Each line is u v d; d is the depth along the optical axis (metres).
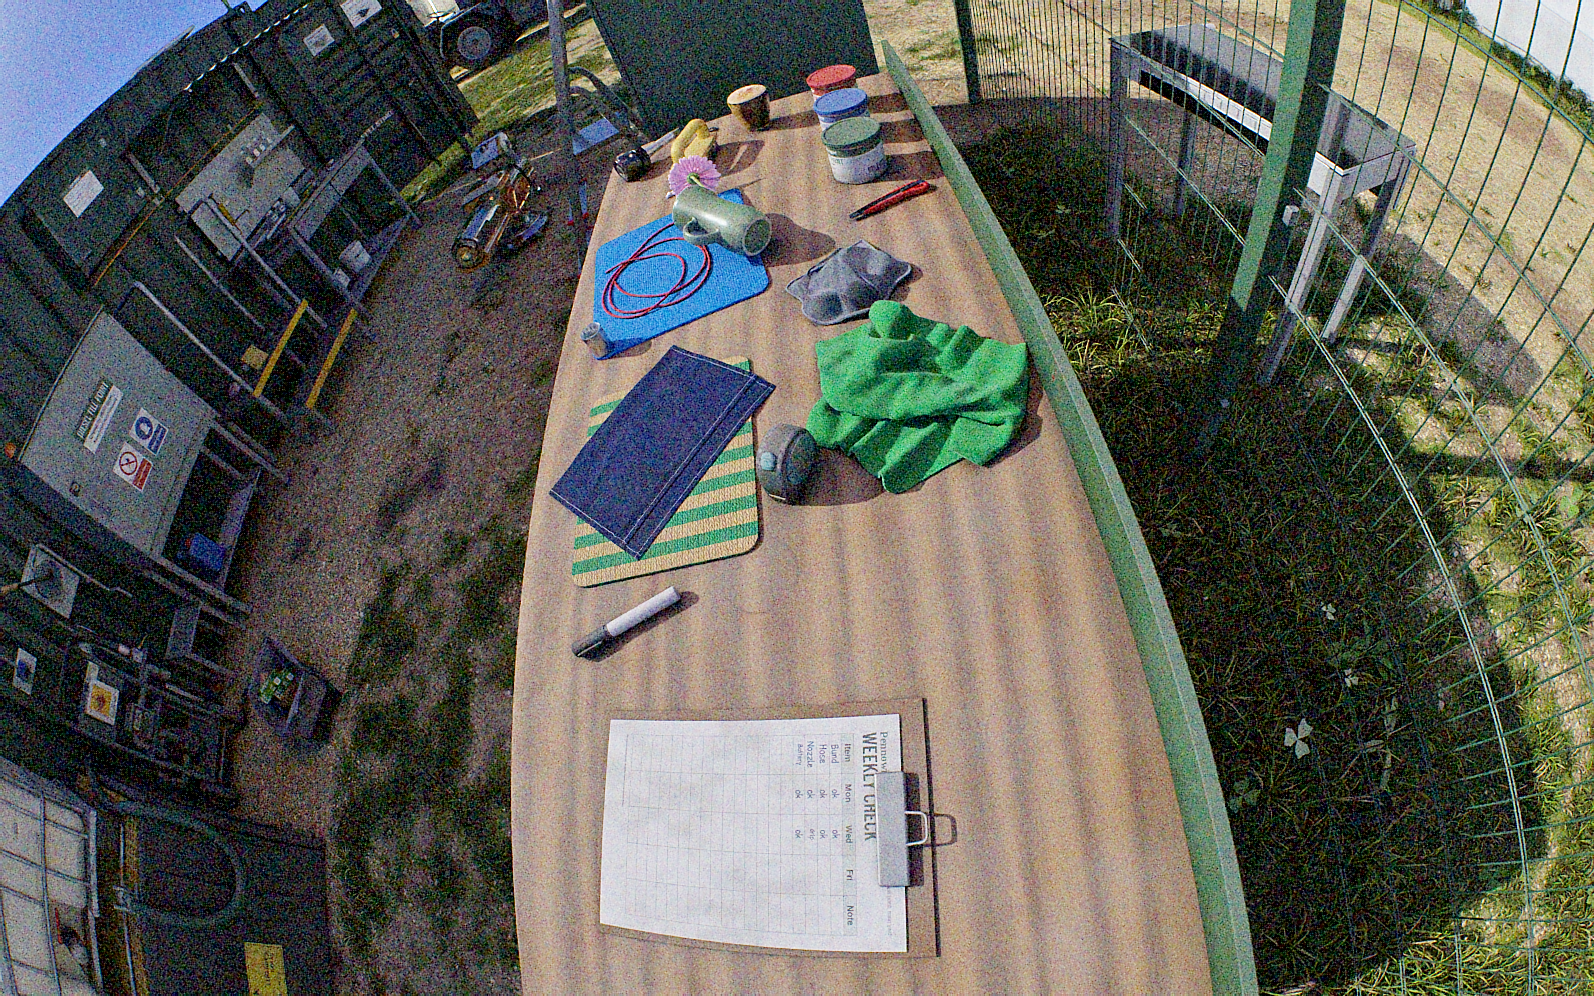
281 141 2.688
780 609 0.600
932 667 0.539
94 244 1.264
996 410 0.640
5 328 0.782
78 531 1.264
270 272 2.371
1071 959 0.385
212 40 1.821
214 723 1.656
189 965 0.668
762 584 0.618
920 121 0.960
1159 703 0.454
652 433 0.748
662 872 0.486
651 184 1.113
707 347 0.813
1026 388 0.653
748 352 0.788
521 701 0.610
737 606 0.612
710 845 0.493
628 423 0.768
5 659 0.702
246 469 2.576
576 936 0.467
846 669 0.556
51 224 0.925
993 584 0.564
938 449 0.647
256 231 2.638
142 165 1.565
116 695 1.113
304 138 2.993
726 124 1.184
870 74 1.439
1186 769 0.401
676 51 1.302
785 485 0.627
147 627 1.683
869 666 0.553
